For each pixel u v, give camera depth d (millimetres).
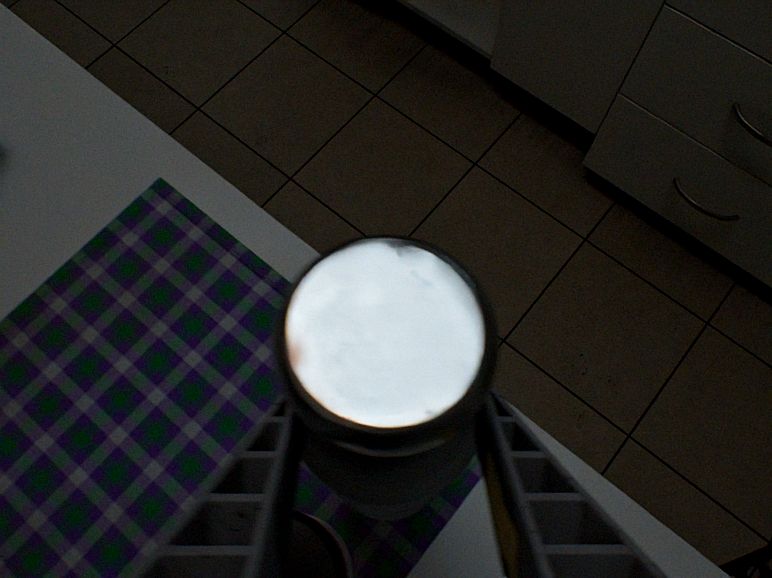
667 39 1022
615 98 1284
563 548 121
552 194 1461
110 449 381
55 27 1649
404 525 364
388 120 1537
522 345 1334
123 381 395
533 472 151
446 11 1490
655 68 1079
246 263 423
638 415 1280
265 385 393
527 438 157
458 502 368
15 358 401
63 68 484
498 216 1442
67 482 374
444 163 1493
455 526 365
